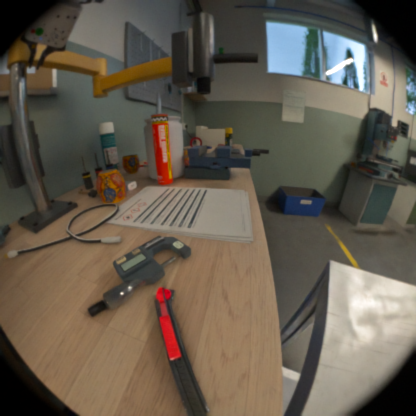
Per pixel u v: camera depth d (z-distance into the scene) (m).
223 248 0.220
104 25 0.389
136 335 0.110
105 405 0.050
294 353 0.606
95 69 0.341
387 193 1.317
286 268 1.201
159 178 0.470
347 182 1.888
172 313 0.124
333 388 0.071
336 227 1.679
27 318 0.090
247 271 0.180
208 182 0.497
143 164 0.840
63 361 0.070
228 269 0.185
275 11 1.095
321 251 1.334
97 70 0.350
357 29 0.825
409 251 1.030
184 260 0.200
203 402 0.060
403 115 1.166
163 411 0.056
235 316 0.130
